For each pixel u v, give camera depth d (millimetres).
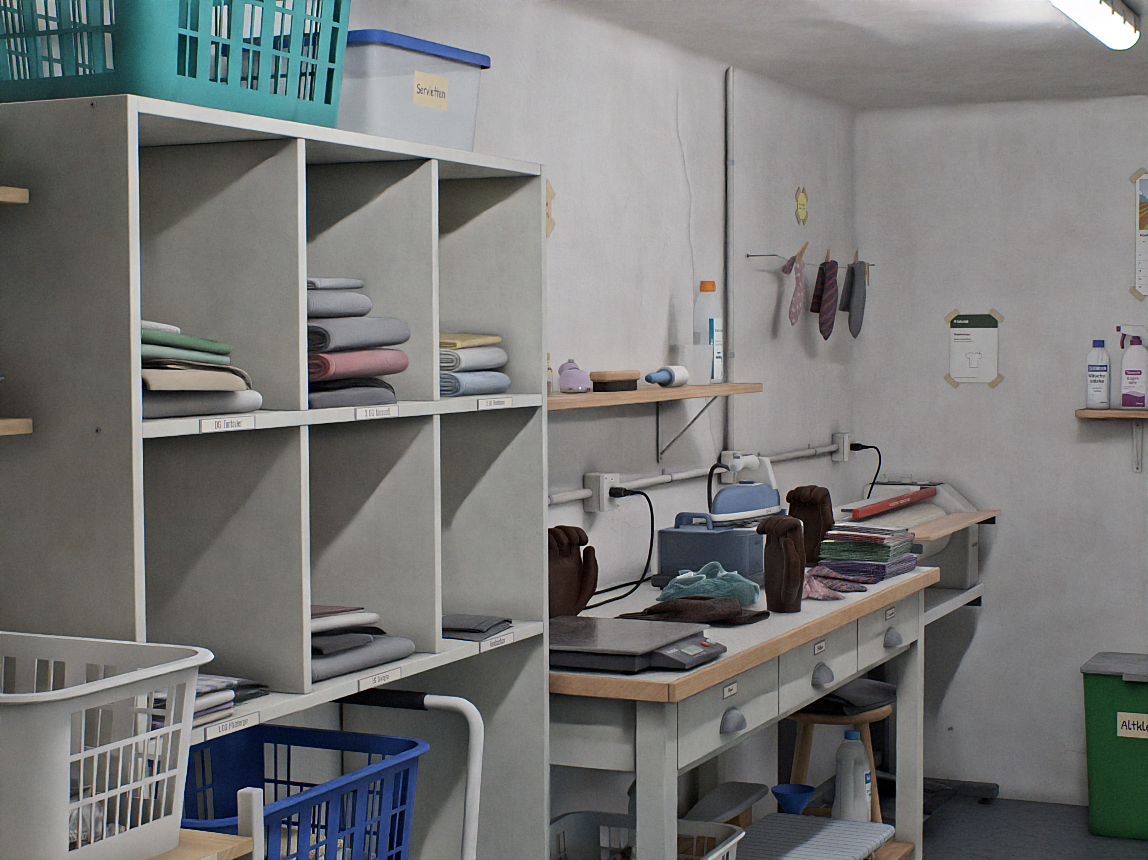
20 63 2686
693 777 5034
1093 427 5942
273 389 2628
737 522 4464
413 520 2966
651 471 4743
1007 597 6078
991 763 6125
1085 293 5931
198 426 2400
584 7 4219
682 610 3832
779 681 3808
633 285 4621
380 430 2983
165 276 2694
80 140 2293
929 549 5780
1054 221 5960
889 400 6208
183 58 2892
